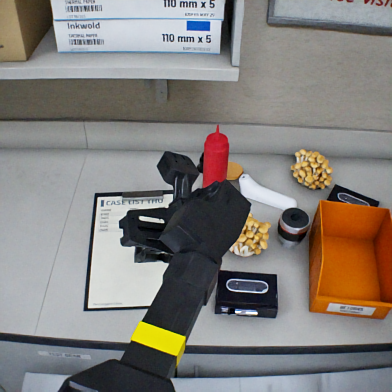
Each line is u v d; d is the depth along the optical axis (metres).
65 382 0.316
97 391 0.311
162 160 0.608
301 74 1.001
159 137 1.119
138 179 1.069
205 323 0.792
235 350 0.765
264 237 0.877
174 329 0.367
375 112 1.068
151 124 1.091
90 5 0.642
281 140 1.119
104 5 0.643
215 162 0.926
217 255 0.436
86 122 1.088
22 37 0.654
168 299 0.392
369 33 0.919
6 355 0.856
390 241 0.826
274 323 0.794
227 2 0.813
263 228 0.863
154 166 1.105
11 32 0.645
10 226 0.946
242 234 0.868
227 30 0.779
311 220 0.985
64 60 0.684
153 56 0.695
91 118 1.098
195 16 0.658
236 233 0.471
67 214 0.978
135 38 0.686
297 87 1.026
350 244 0.931
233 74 0.675
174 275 0.410
